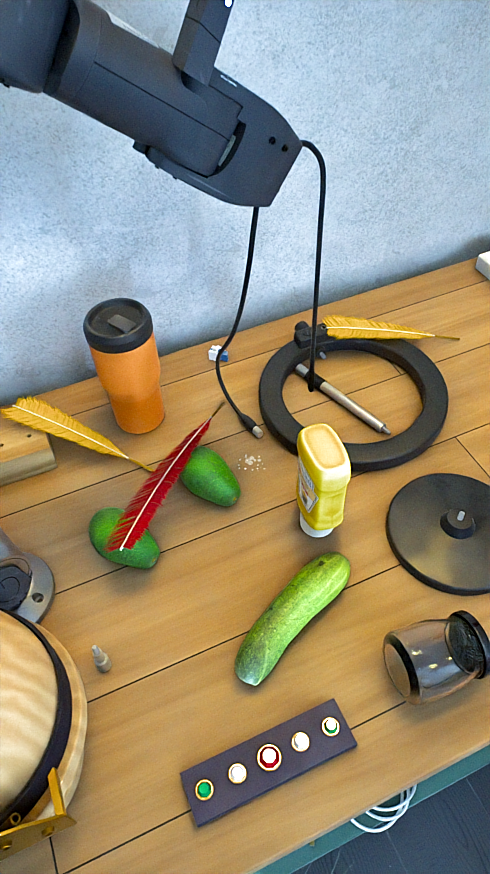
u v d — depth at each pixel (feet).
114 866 1.760
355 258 3.309
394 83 2.688
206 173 1.627
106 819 1.834
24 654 1.550
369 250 3.310
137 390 2.560
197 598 2.274
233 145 1.645
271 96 2.505
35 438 2.611
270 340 3.167
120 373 2.473
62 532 2.473
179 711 2.023
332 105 2.641
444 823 3.928
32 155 2.292
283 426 2.689
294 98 2.551
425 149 3.000
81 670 2.118
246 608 2.243
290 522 2.469
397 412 2.826
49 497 2.584
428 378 2.846
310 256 3.173
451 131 2.988
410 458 2.622
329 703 1.986
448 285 3.412
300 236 3.057
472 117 2.981
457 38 2.661
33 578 2.268
